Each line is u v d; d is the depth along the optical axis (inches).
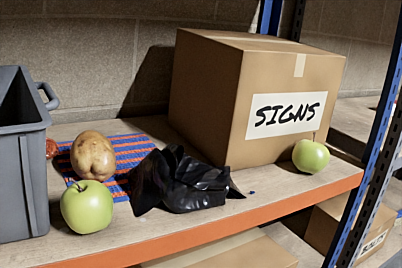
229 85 24.70
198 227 20.28
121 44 32.04
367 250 47.85
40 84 21.25
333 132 39.02
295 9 42.10
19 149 14.54
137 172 22.33
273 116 26.83
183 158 21.96
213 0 35.43
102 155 21.67
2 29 25.54
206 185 20.39
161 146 29.48
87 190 17.32
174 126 32.97
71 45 29.47
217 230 21.36
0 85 23.08
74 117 32.29
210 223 20.72
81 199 16.85
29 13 26.31
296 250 50.84
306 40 45.32
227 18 37.26
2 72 22.85
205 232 20.81
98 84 32.36
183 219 20.59
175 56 31.48
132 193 21.91
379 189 34.22
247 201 23.26
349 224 32.67
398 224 58.71
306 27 44.38
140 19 32.05
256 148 27.33
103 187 18.16
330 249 35.67
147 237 18.63
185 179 20.76
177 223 20.15
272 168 28.24
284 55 25.07
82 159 21.49
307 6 43.03
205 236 20.97
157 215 20.61
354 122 42.89
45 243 16.77
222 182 20.97
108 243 17.69
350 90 55.78
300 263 48.12
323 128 30.94
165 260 32.31
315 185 26.37
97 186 17.84
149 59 34.25
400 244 53.53
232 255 34.12
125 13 31.01
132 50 32.89
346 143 37.60
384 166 33.53
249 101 24.99
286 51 25.43
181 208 20.77
